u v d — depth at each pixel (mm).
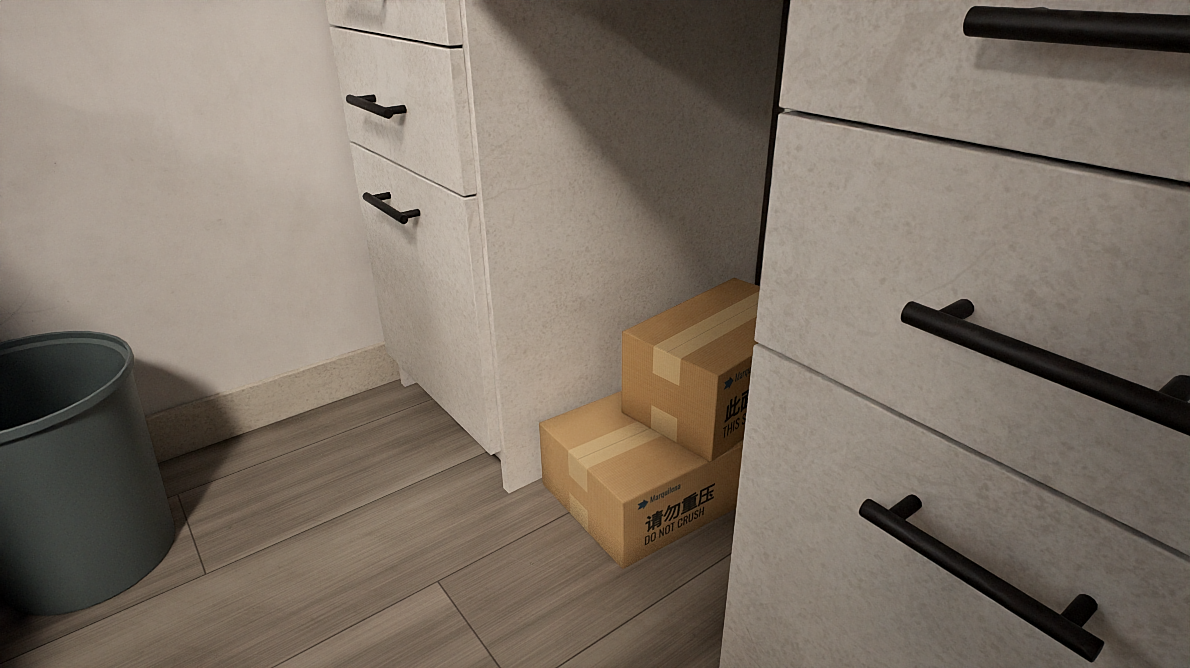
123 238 965
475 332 898
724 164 1037
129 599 862
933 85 349
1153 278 299
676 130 955
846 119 393
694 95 951
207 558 919
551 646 795
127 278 985
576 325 978
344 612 840
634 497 849
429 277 970
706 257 1090
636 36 859
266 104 1009
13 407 895
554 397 1004
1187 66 270
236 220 1043
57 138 882
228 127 991
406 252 1013
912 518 437
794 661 573
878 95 373
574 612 836
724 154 1029
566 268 929
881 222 394
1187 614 327
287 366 1174
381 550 927
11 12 814
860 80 379
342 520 977
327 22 1018
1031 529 376
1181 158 280
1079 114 303
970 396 382
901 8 350
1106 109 295
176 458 1104
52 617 840
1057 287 331
